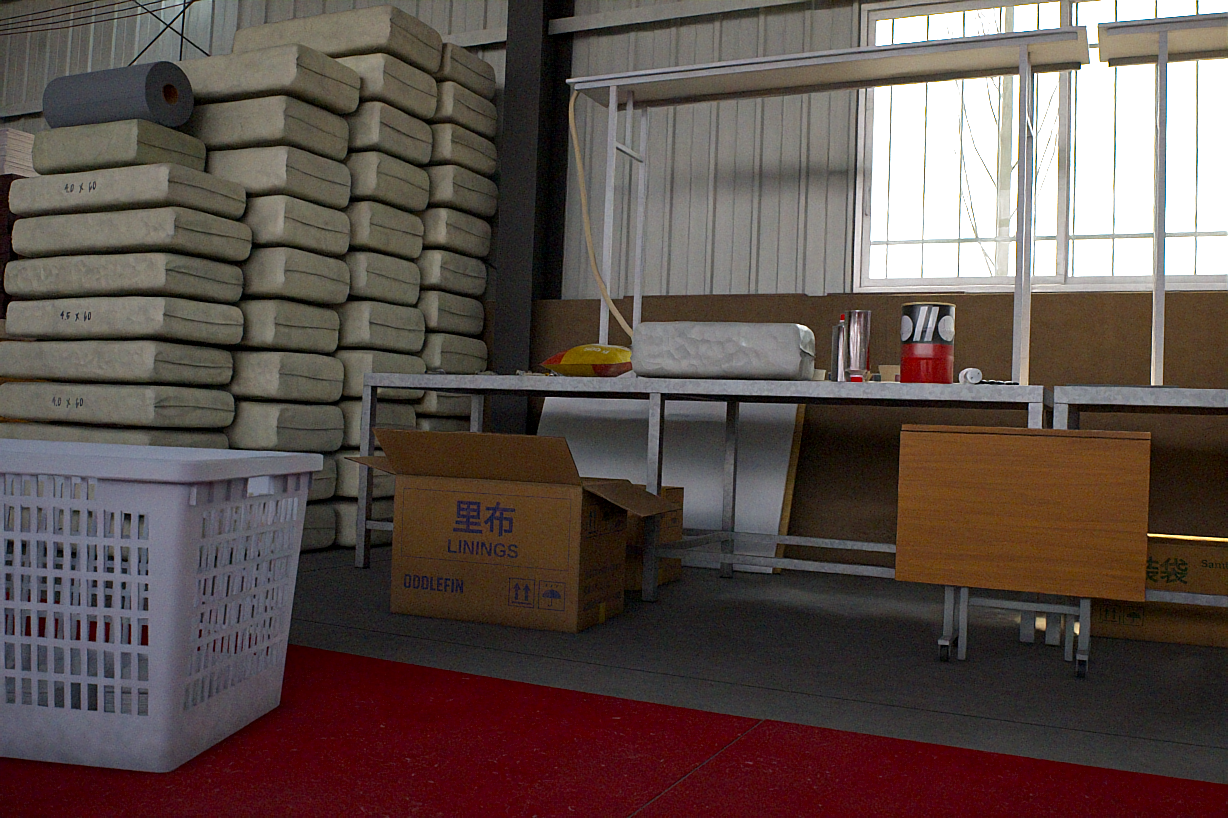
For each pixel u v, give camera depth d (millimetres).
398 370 4846
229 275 4275
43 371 4224
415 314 4989
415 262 5142
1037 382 4400
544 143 5498
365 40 4752
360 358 4685
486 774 1765
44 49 7354
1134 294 4254
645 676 2532
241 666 2153
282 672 2127
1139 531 2647
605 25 5361
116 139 4148
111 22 7046
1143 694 2506
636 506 3067
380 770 1759
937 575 2852
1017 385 3150
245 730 1942
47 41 7324
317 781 1689
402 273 4955
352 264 4735
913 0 4792
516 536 3090
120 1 7038
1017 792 1766
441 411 5117
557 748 1928
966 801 1716
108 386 4073
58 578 3542
